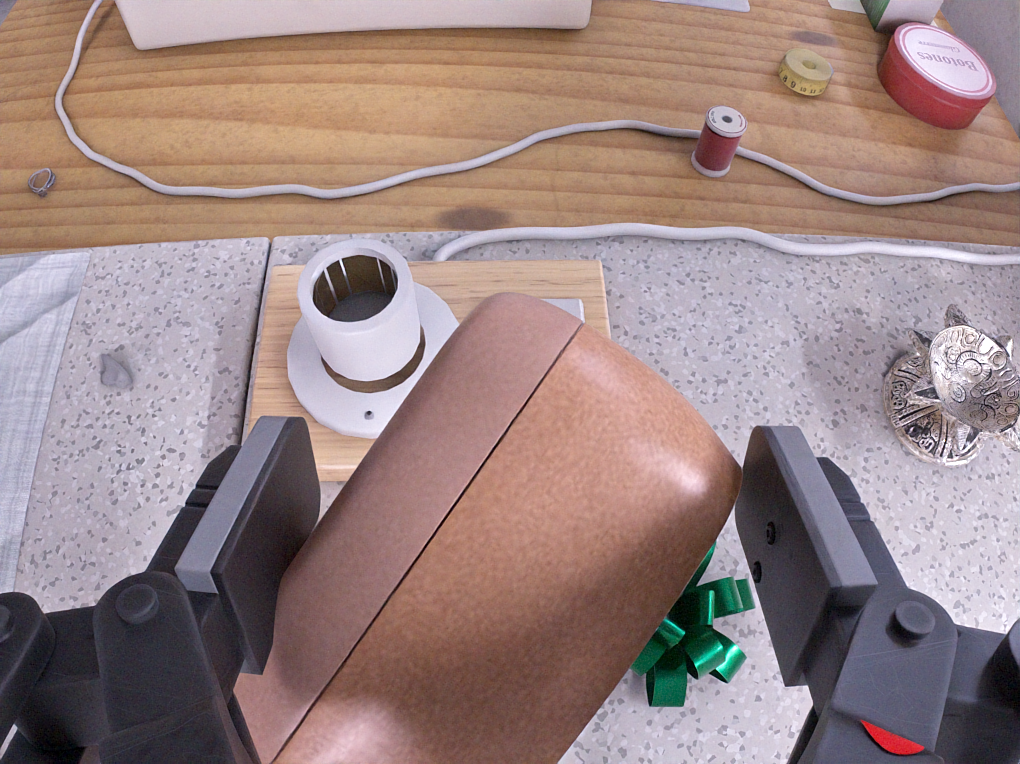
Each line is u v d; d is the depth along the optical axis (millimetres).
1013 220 463
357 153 459
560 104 487
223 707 62
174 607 72
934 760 51
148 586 73
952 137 500
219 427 261
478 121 476
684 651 222
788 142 482
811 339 289
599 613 96
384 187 442
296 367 247
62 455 253
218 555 81
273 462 97
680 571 99
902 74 492
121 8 458
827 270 306
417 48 512
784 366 282
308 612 95
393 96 486
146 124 471
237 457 98
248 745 77
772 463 100
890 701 61
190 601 74
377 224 432
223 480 93
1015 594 239
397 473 97
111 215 431
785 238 313
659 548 98
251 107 479
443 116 477
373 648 93
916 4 525
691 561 99
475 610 94
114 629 69
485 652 94
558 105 486
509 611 94
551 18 505
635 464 98
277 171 450
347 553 95
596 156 465
